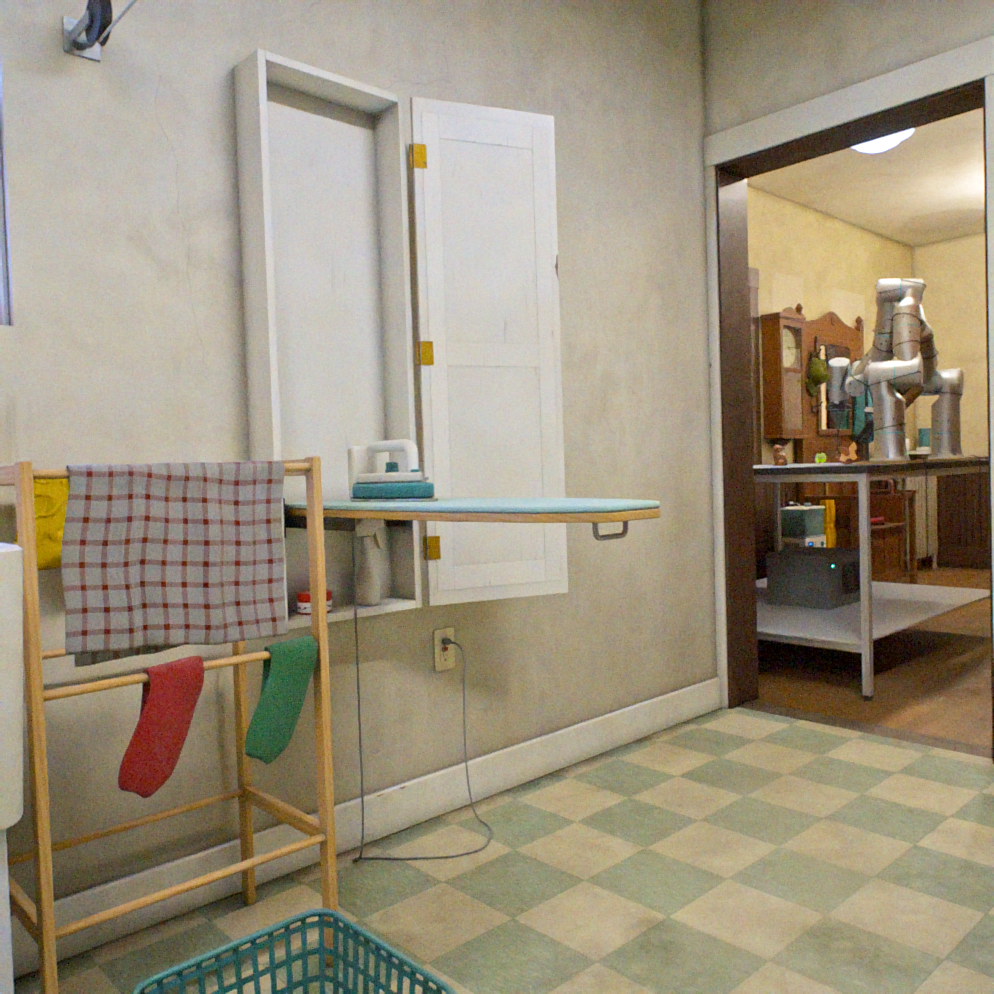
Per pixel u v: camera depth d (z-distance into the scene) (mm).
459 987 1573
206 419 1920
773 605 4226
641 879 1959
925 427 7268
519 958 1660
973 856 2018
